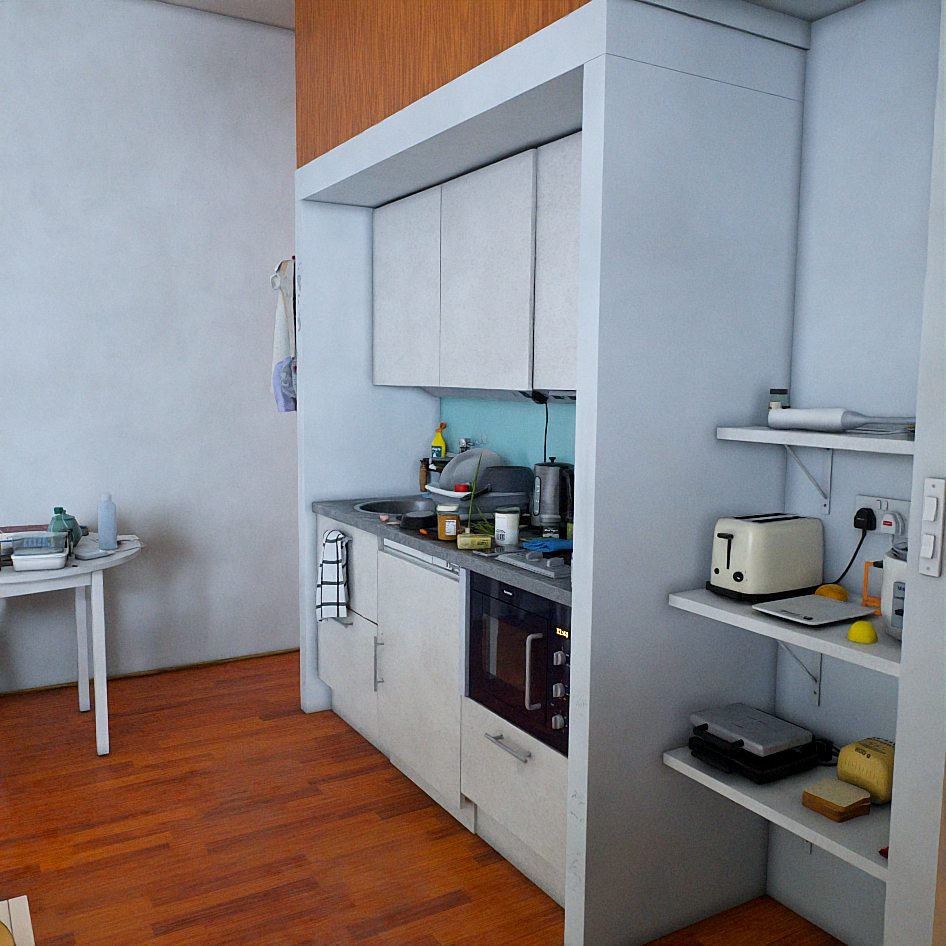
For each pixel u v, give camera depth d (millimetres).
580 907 2133
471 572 2612
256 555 4447
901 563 1737
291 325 3682
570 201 2533
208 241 4179
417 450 3893
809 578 2117
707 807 2306
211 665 4363
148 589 4195
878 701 2134
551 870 2426
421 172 3034
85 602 3701
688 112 2044
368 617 3266
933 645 1332
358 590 3335
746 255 2183
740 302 2188
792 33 2175
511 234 2773
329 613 3398
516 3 2202
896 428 2060
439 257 3204
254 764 3254
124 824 2811
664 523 2131
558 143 2568
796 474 2308
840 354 2179
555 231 2600
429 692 2872
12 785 3070
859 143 2107
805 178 2242
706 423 2170
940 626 1321
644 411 2065
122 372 4042
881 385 2088
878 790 1908
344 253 3633
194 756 3318
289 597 4558
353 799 2991
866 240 2104
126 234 3994
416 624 2930
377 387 3766
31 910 2355
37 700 3873
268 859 2615
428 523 3026
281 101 4289
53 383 3902
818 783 1951
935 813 1342
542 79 2108
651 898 2234
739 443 2235
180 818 2852
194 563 4293
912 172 1997
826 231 2196
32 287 3823
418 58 2651
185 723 3632
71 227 3878
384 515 3211
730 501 2239
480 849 2681
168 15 3994
